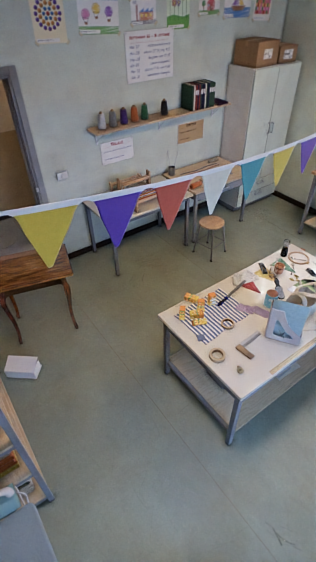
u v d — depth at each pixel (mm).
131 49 3592
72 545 2241
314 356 3110
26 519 1597
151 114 4106
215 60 4249
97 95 3642
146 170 4163
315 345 2642
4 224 5189
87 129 3741
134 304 3889
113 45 3475
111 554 2203
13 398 3035
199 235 4905
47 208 1033
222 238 4842
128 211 1261
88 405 2977
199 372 3000
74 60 3340
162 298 3956
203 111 4546
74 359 3338
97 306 3872
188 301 2842
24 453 1949
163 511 2378
